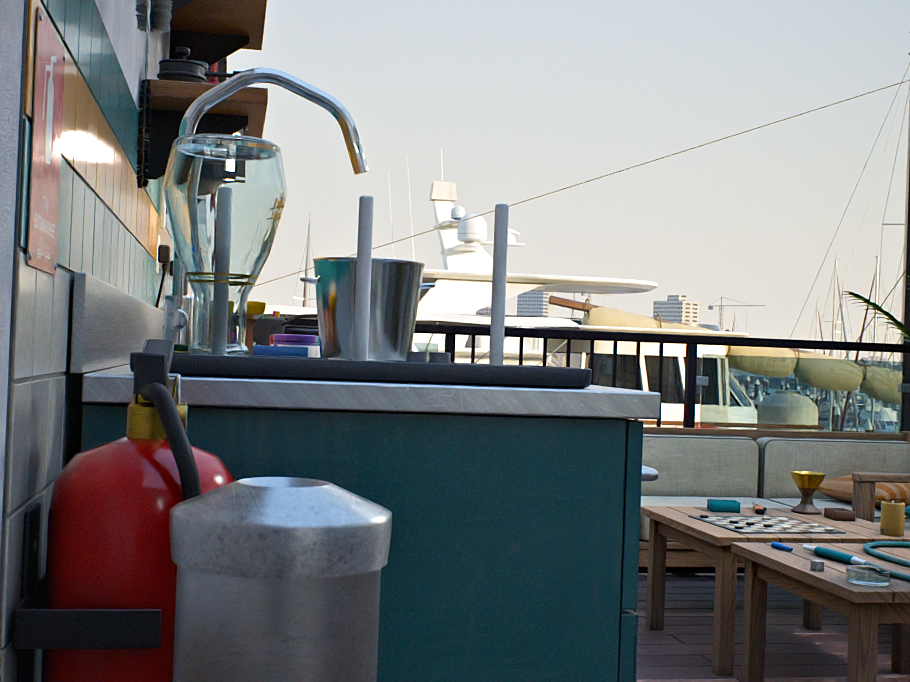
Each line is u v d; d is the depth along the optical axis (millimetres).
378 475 1256
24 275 929
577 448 1295
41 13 940
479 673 1274
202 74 2026
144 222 2145
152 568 945
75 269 1229
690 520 3921
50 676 964
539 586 1286
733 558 3619
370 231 1390
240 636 727
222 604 731
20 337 922
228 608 729
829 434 5284
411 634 1261
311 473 1243
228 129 2103
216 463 1009
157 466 963
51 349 1086
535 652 1285
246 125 2109
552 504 1290
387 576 1257
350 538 740
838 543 3535
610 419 1302
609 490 1301
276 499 749
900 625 3720
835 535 3702
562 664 1291
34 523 1001
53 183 1042
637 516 1307
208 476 986
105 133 1456
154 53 2294
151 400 991
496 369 1320
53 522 972
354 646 752
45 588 980
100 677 939
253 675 725
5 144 857
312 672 732
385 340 2084
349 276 2067
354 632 752
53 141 1033
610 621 1301
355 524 743
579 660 1294
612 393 1292
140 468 958
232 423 1229
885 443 5200
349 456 1250
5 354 890
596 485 1299
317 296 2127
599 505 1299
